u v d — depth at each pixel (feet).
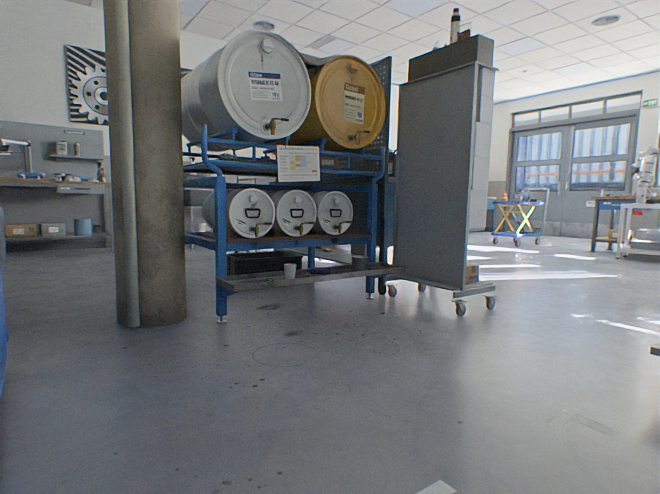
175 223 7.636
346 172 9.156
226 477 3.490
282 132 7.925
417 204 9.467
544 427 4.365
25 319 7.846
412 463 3.721
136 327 7.466
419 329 7.650
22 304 8.922
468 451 3.917
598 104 27.774
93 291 10.259
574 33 19.708
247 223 7.839
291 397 4.921
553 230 30.608
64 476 3.472
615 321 8.429
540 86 28.586
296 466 3.649
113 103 7.099
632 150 26.358
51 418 4.372
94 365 5.760
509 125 32.576
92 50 17.985
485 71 8.291
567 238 29.309
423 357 6.269
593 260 17.763
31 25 16.782
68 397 4.833
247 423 4.334
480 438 4.137
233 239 7.698
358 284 11.704
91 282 11.333
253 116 7.550
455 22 8.776
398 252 10.047
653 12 17.472
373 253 9.829
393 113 28.636
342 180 11.319
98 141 18.520
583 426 4.401
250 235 7.889
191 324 7.707
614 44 20.972
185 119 8.908
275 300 9.663
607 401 4.975
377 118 9.254
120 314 7.566
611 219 21.987
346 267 9.283
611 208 20.150
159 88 7.154
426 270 9.351
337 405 4.749
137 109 7.033
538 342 7.053
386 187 9.981
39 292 10.055
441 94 8.758
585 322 8.315
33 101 17.069
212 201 8.395
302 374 5.577
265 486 3.388
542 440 4.124
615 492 3.400
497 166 33.553
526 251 20.718
